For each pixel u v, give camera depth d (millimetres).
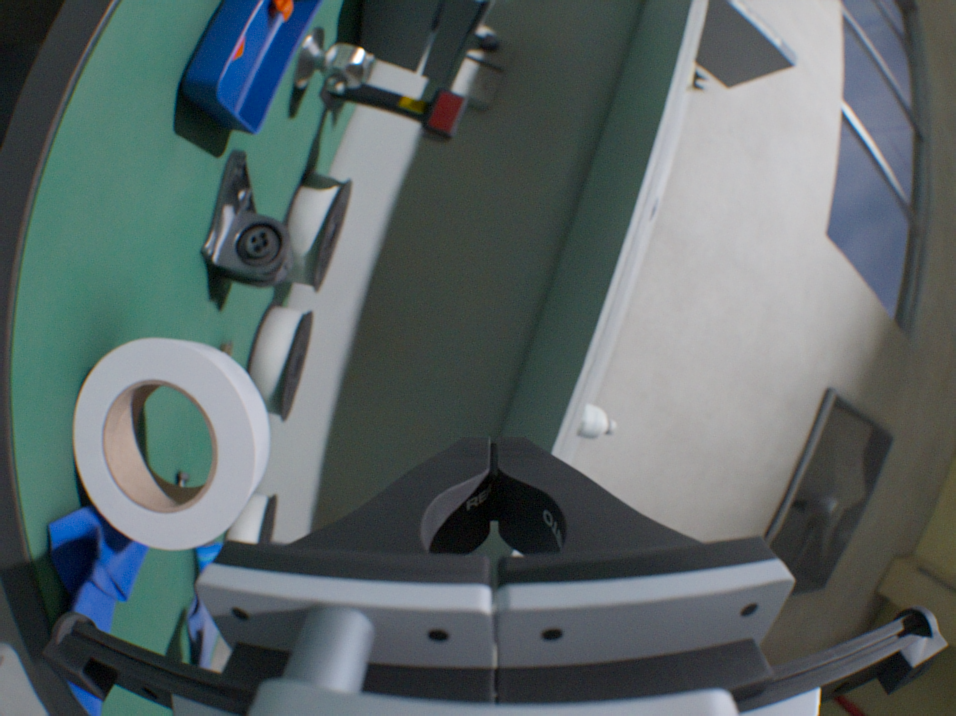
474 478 96
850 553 2060
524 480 95
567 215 884
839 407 1708
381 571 51
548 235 885
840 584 2168
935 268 1662
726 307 1129
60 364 133
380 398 873
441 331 874
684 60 577
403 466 932
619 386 1081
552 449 712
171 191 197
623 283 665
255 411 209
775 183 1072
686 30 558
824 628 2357
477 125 767
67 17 56
